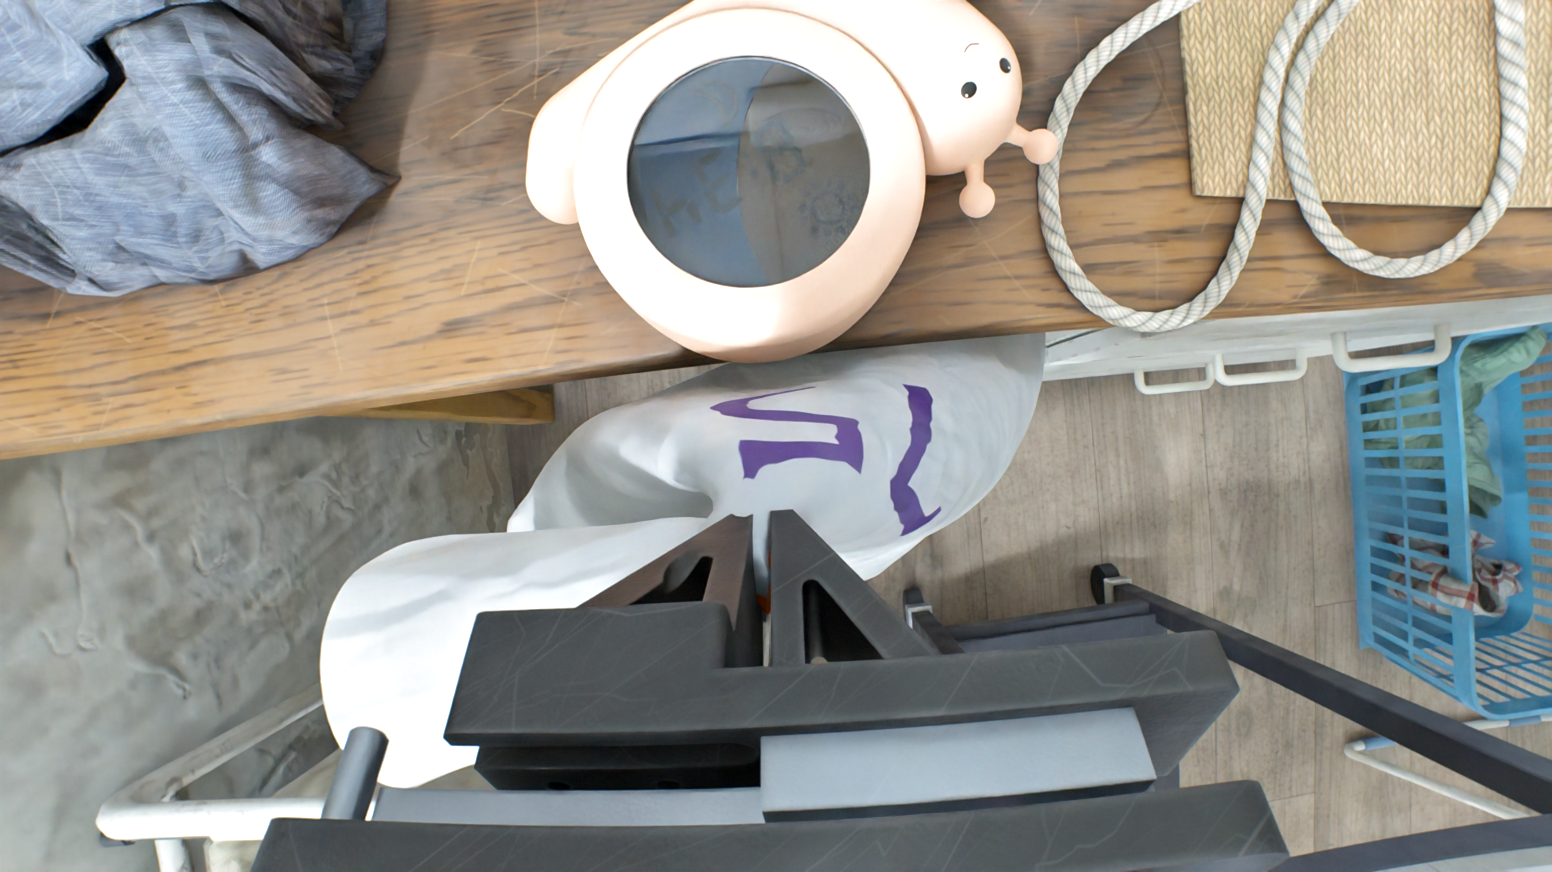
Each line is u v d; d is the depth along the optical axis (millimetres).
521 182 265
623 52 210
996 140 227
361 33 254
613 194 207
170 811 332
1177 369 1126
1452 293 270
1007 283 268
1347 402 1122
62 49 177
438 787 411
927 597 1142
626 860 64
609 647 81
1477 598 884
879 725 73
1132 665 73
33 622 346
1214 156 262
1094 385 1127
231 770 471
